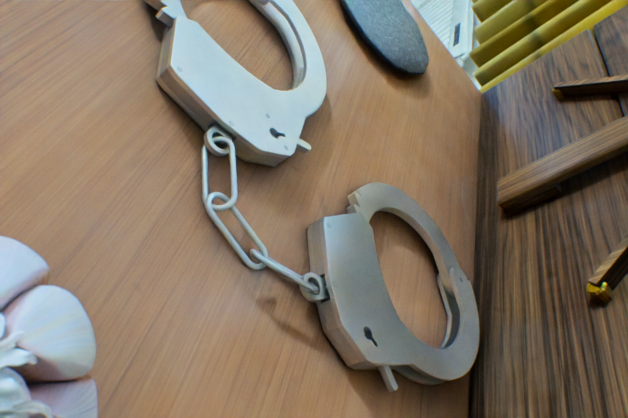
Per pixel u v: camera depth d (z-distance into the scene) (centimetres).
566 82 32.4
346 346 17.2
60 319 8.7
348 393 17.2
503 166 32.5
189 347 13.7
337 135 23.6
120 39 16.6
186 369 13.4
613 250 20.9
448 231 27.5
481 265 27.4
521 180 28.0
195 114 17.1
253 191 18.0
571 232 24.5
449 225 27.9
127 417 11.8
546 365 20.5
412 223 24.1
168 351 13.2
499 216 29.2
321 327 17.6
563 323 21.3
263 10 23.0
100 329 12.2
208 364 13.9
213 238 15.8
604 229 23.2
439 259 24.3
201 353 13.9
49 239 12.3
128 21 17.1
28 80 13.6
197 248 15.2
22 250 9.1
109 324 12.4
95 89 15.0
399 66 30.5
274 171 19.3
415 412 19.2
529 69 39.1
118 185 14.2
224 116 17.1
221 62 18.2
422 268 24.0
